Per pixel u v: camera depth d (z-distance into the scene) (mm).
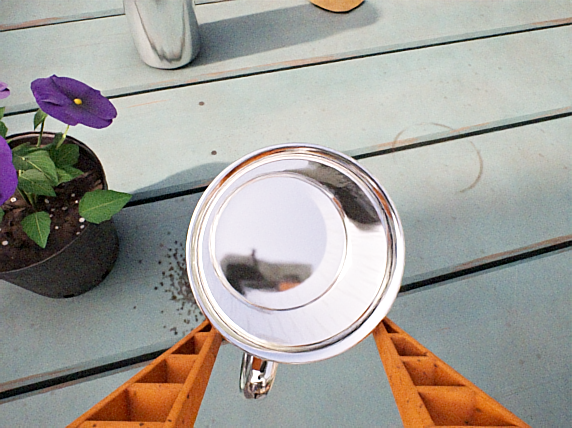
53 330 351
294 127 475
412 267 394
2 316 355
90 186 326
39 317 356
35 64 509
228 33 552
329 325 152
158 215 411
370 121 484
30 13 557
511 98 512
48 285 323
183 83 509
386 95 506
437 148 468
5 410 319
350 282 172
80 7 568
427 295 380
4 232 299
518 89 521
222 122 474
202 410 325
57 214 308
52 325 353
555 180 452
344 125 479
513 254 409
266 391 140
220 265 184
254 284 186
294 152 136
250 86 504
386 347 132
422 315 371
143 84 500
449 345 358
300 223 188
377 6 595
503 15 597
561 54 559
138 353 348
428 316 370
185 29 476
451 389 107
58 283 325
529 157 467
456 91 515
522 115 499
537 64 546
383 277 142
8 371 334
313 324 159
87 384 331
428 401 106
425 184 442
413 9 595
